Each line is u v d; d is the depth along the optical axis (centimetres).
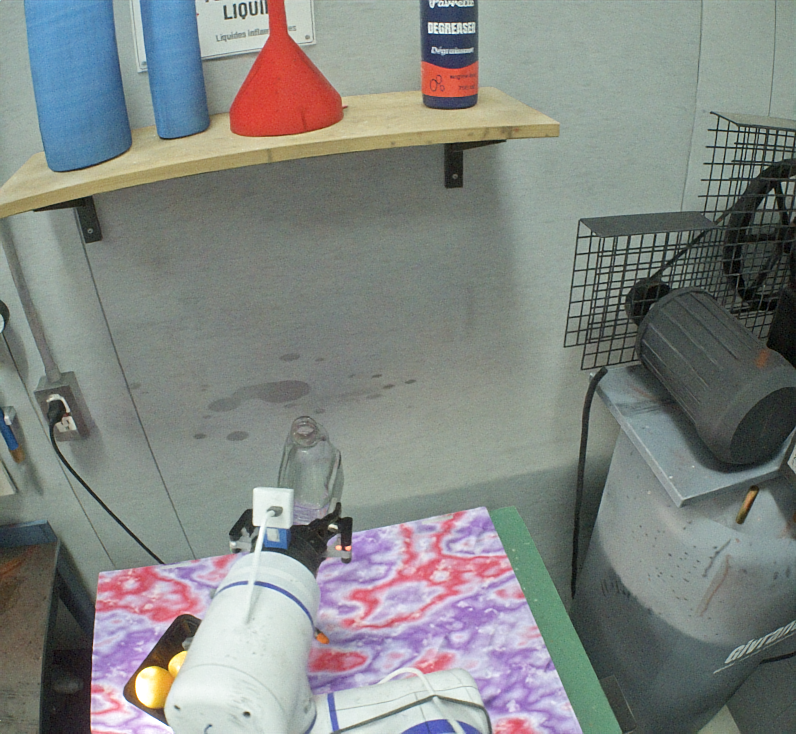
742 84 94.9
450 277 106.8
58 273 89.3
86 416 103.2
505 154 95.5
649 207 106.9
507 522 117.7
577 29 84.9
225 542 132.8
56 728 119.2
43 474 110.9
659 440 89.9
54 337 95.3
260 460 121.1
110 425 108.2
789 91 97.0
